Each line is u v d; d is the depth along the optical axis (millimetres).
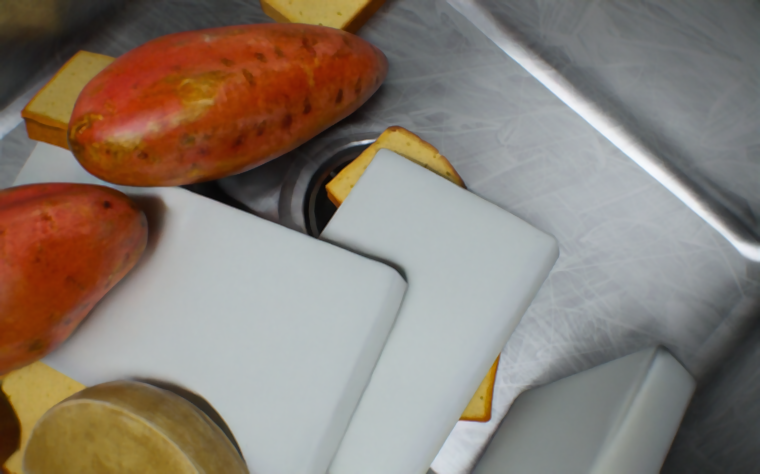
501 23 507
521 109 498
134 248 381
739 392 388
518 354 458
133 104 380
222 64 400
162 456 340
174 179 403
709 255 474
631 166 489
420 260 402
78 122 385
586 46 460
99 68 478
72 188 375
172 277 403
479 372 381
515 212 481
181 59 399
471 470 442
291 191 483
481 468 405
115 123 379
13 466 423
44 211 354
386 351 389
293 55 422
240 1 517
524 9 481
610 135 493
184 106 382
